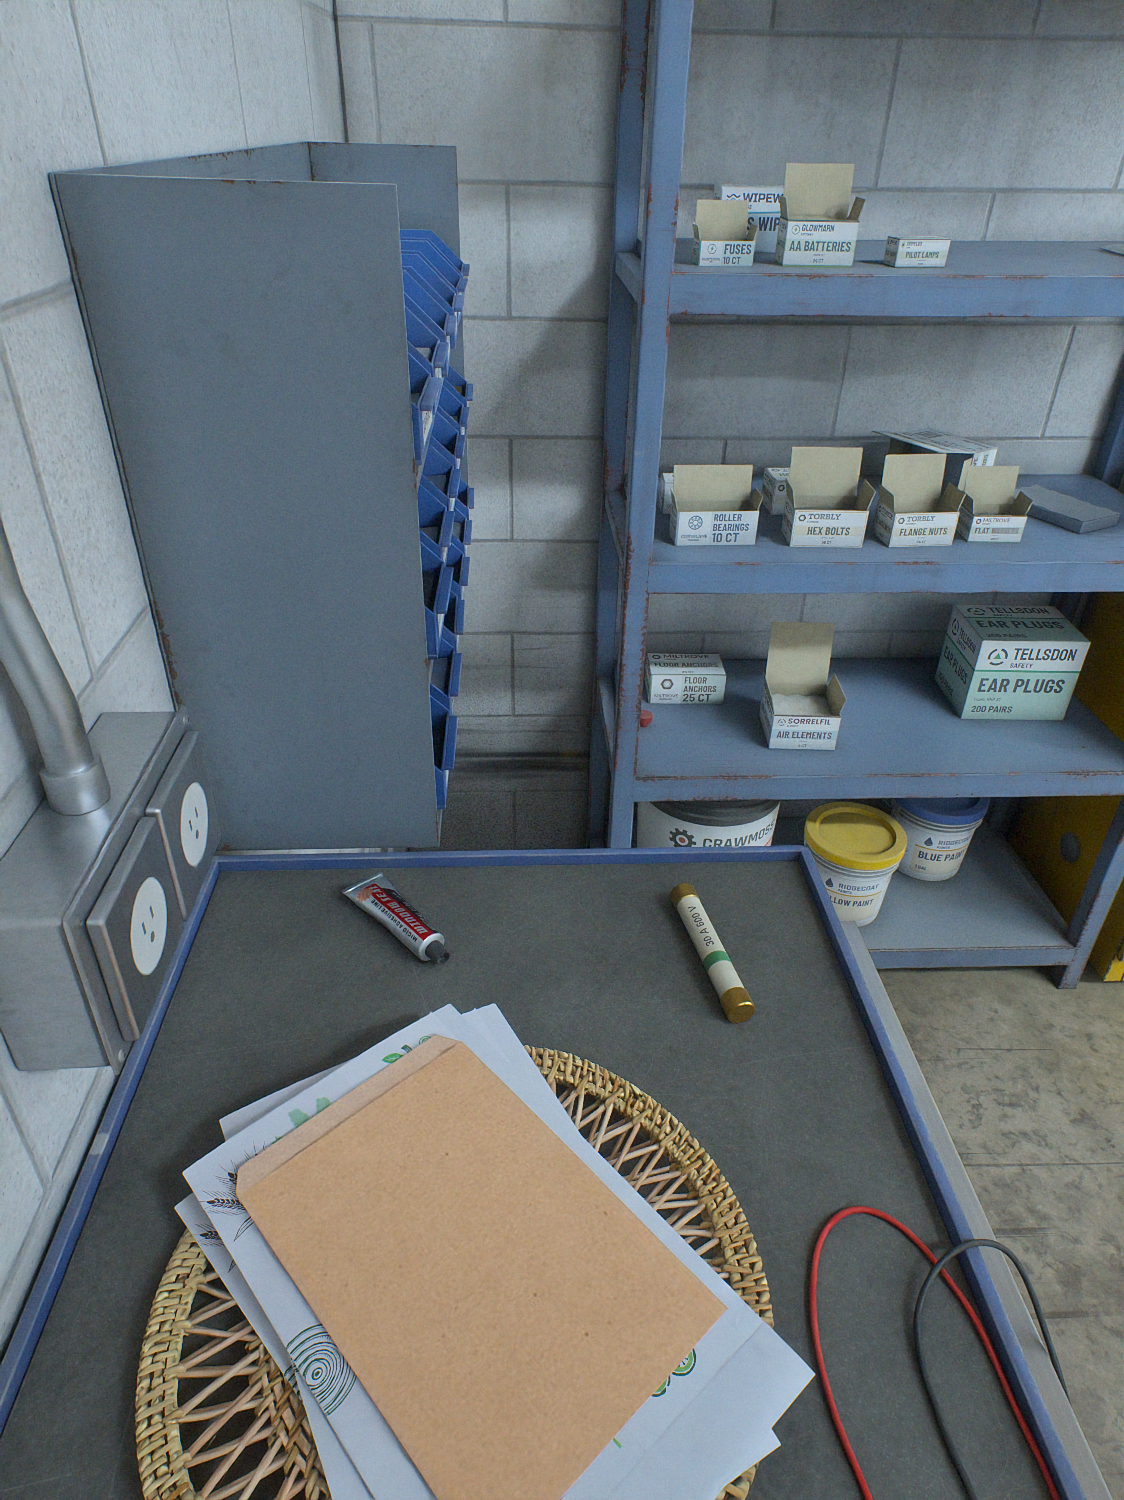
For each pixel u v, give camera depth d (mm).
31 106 528
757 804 1815
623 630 1536
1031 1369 521
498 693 2106
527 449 1825
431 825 798
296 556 667
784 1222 551
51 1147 533
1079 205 1657
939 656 2115
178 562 665
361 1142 544
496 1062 597
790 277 1272
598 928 748
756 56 1520
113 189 547
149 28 705
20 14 519
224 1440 457
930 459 1566
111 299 576
